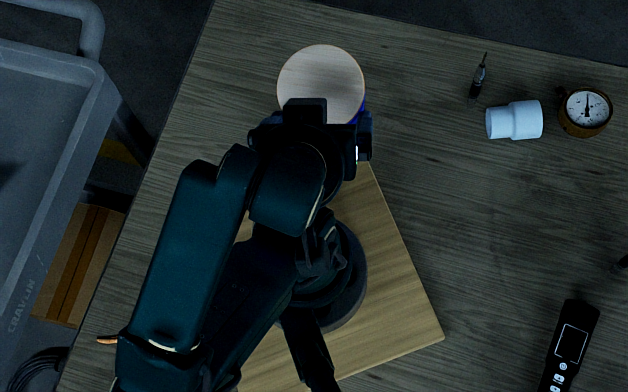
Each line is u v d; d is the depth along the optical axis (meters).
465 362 0.872
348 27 1.045
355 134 0.556
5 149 1.038
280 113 0.683
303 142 0.516
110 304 0.932
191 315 0.477
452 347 0.879
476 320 0.888
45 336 1.599
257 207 0.448
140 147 1.180
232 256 0.643
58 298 1.500
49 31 2.043
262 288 0.622
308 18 1.055
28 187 1.015
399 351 0.864
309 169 0.457
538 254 0.910
